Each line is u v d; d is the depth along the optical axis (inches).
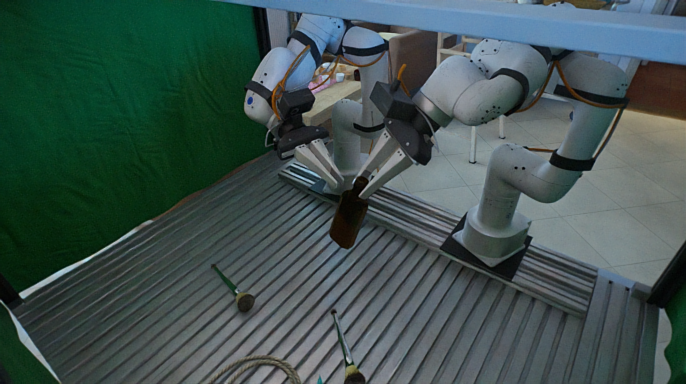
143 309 34.51
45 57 31.64
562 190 28.30
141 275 37.82
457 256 36.82
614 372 28.85
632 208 89.89
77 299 35.67
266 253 39.76
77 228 38.19
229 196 48.14
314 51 32.92
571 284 33.97
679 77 155.45
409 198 44.74
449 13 9.86
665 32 7.53
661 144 113.17
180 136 44.37
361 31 33.40
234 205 46.58
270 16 169.59
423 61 134.99
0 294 33.53
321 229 42.54
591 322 32.11
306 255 39.35
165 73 40.20
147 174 42.35
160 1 37.34
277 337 31.79
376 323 32.59
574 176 27.70
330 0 11.88
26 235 35.11
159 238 42.14
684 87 147.01
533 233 83.96
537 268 35.51
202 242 41.81
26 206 34.22
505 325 32.62
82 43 33.28
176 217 45.03
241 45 46.57
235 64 46.92
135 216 43.32
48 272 37.87
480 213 35.53
